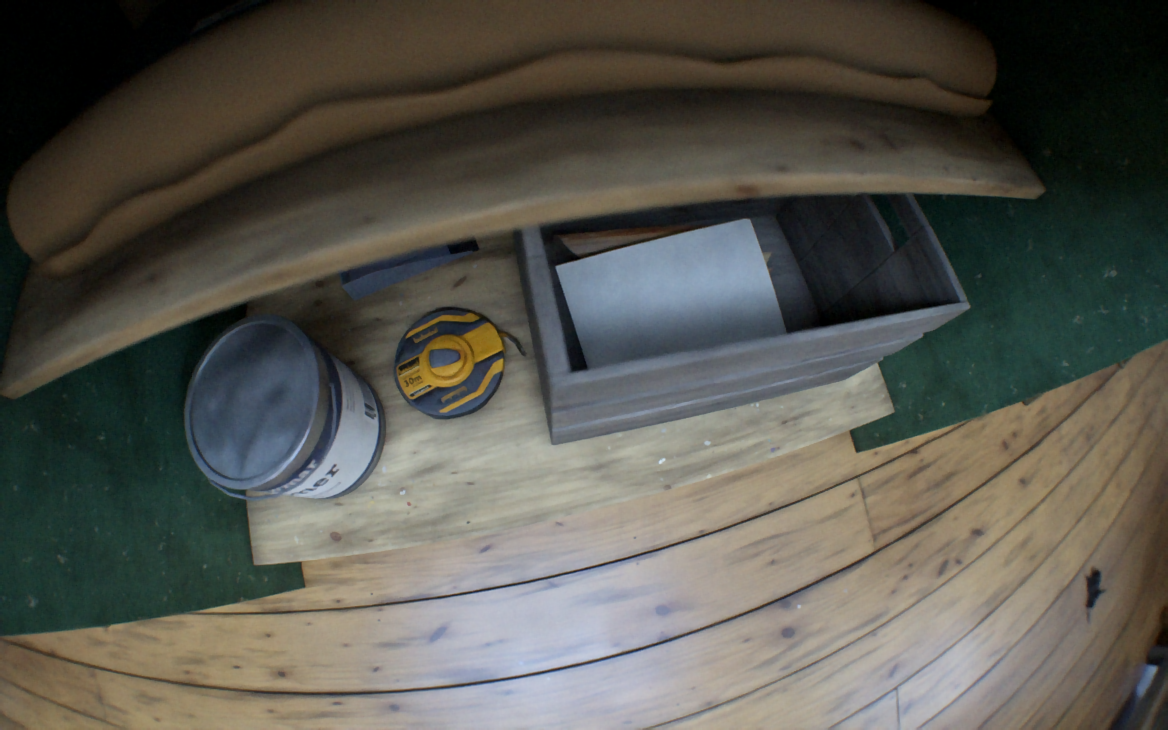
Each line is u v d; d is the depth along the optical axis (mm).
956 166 235
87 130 123
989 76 198
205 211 202
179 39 211
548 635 606
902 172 223
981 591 597
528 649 598
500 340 583
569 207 210
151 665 521
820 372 497
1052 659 507
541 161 209
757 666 584
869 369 605
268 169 188
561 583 633
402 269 613
